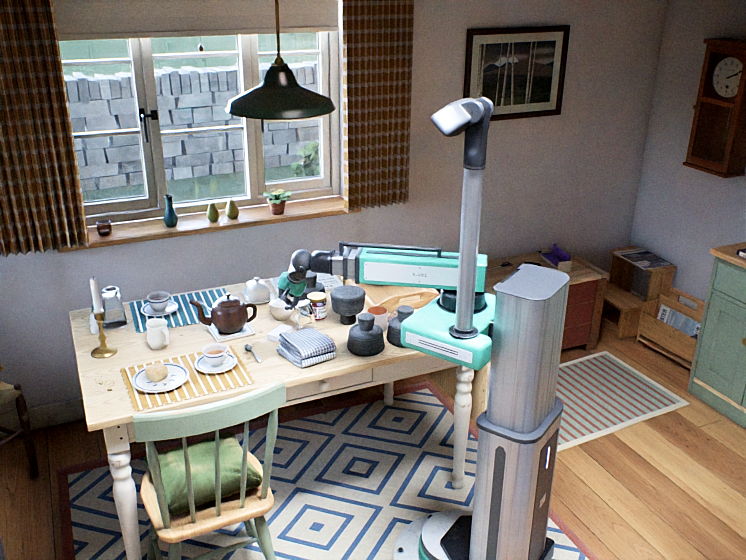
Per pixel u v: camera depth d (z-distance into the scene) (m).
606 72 4.151
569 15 3.917
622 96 4.259
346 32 3.324
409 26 3.443
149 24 3.214
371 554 2.797
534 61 3.918
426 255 2.309
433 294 3.034
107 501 3.061
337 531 2.906
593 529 2.933
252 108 2.235
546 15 3.860
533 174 4.200
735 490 3.158
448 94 3.793
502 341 2.172
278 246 3.714
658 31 4.194
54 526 2.935
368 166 3.658
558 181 4.293
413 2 3.431
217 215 3.557
